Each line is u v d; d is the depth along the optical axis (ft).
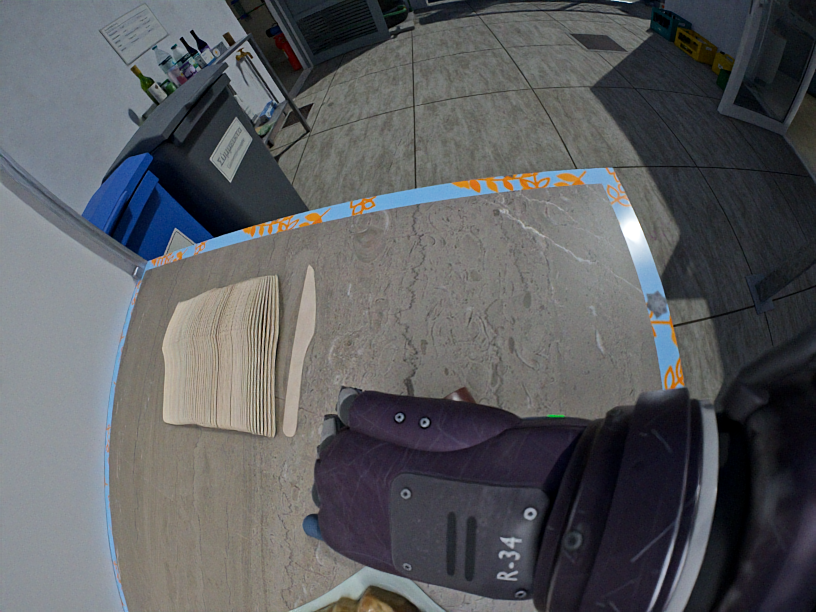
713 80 3.904
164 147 2.082
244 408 0.739
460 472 0.198
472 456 0.205
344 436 0.274
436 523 0.179
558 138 4.259
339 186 5.124
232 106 2.951
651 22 5.370
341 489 0.238
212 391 0.795
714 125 3.407
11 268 0.525
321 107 6.947
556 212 0.781
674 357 0.518
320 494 0.255
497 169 4.294
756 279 2.224
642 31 5.570
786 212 2.197
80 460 0.720
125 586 0.482
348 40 8.376
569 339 0.630
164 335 1.057
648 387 0.515
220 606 0.464
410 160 4.903
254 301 0.890
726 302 2.371
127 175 1.652
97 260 1.087
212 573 0.537
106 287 1.143
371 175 5.005
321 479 0.257
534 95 4.925
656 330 0.563
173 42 3.325
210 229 3.420
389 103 6.024
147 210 1.922
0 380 0.381
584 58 5.244
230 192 3.050
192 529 0.628
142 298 1.260
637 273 0.637
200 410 0.776
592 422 0.183
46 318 0.731
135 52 2.583
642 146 3.728
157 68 3.167
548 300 0.685
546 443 0.186
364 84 6.903
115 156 2.768
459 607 0.403
